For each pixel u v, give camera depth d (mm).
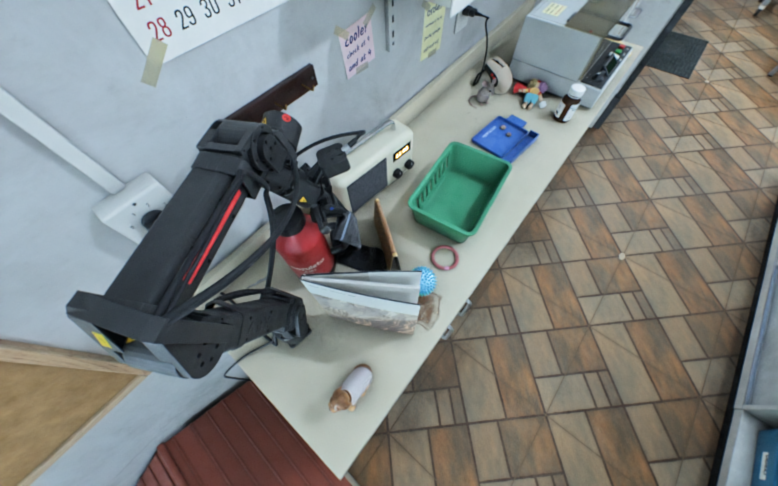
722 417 1296
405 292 484
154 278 266
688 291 1574
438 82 984
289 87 564
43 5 301
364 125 842
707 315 1510
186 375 293
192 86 447
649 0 1529
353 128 810
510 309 1561
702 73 2467
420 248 753
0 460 520
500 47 1184
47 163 368
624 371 1398
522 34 948
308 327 653
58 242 422
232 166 331
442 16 846
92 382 581
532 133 920
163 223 297
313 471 950
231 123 367
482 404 1353
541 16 898
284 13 495
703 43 2668
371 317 576
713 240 1714
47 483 650
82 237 443
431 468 1245
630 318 1516
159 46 388
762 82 2383
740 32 2741
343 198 717
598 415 1316
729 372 1380
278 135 418
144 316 235
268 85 543
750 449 1132
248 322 409
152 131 438
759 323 1360
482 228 776
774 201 1829
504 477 1222
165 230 293
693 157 2025
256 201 677
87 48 341
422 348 635
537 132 942
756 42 2655
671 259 1666
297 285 716
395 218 801
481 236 764
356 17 615
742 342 1438
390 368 618
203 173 331
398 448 1283
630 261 1669
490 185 839
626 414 1314
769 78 2404
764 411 1132
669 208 1832
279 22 496
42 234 403
